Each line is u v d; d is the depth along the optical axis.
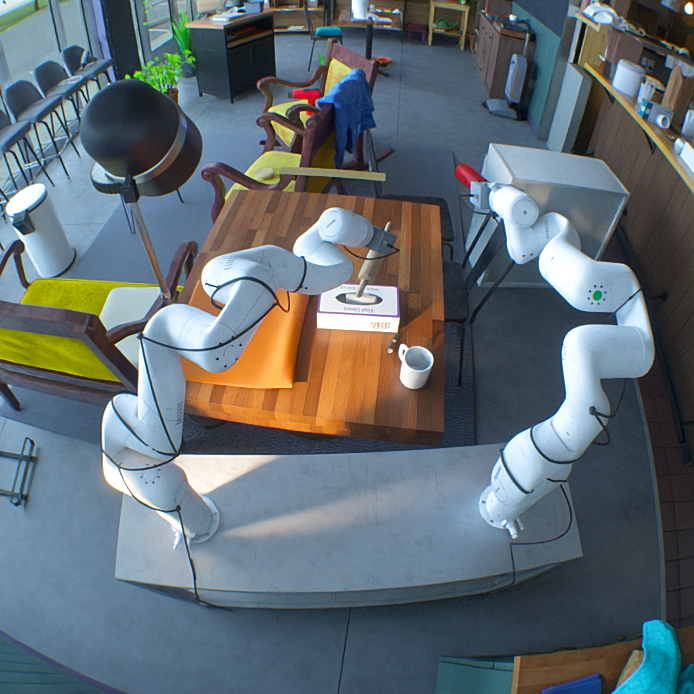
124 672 1.314
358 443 1.965
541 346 2.304
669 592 1.459
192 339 0.695
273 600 1.436
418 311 1.425
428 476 1.091
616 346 0.590
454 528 1.010
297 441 1.967
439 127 3.782
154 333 0.721
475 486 1.073
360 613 1.539
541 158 2.085
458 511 1.035
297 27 5.817
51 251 2.450
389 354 1.326
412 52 5.336
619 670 0.652
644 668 0.581
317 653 1.438
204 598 1.424
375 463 1.113
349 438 1.979
